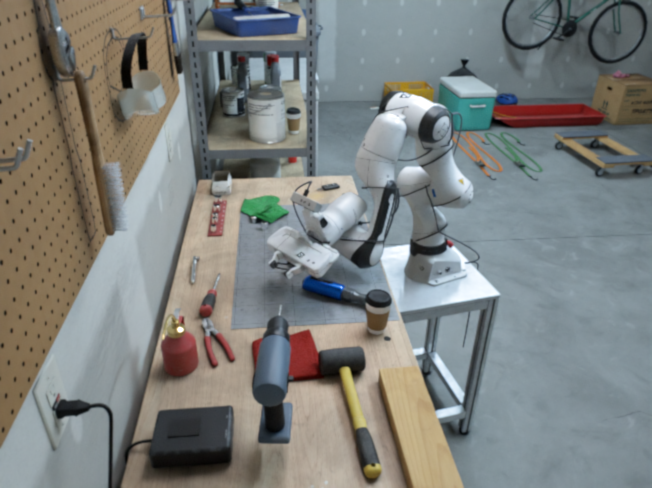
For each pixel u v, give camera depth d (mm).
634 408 2308
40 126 718
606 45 6300
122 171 1100
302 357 1264
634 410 2298
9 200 626
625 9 6115
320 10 5807
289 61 4232
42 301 703
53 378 768
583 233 3636
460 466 2049
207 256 1667
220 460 1011
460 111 5333
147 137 1333
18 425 673
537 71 6375
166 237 1632
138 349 1258
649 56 6416
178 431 1028
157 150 1552
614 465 2060
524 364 2533
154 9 1476
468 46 6151
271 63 2762
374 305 1298
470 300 1806
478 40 6128
